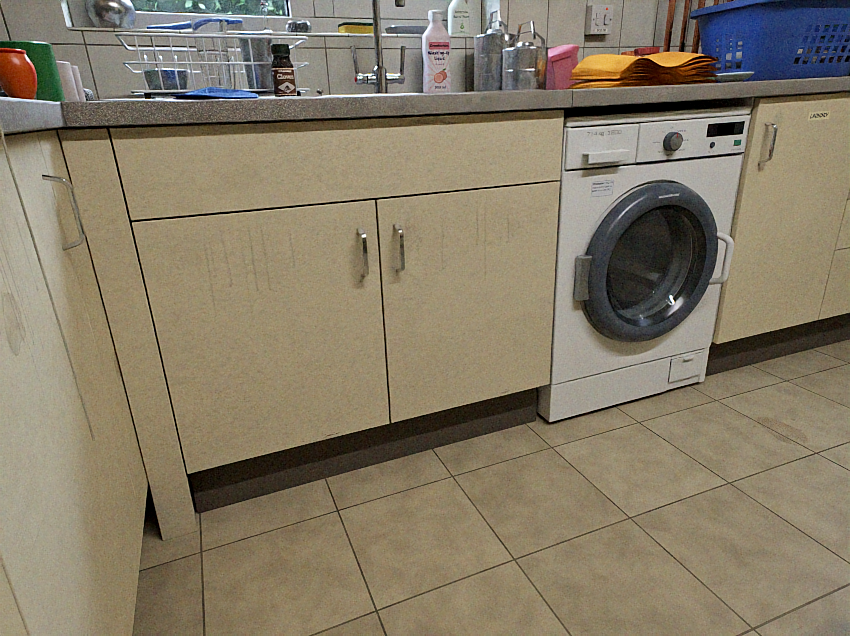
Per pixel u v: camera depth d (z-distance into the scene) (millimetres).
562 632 997
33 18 1347
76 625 615
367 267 1190
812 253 1784
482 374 1440
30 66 824
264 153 1070
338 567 1152
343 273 1207
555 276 1458
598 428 1600
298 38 1183
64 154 953
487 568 1135
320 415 1296
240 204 1083
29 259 669
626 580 1098
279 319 1185
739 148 1543
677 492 1334
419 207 1227
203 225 1069
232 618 1050
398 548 1194
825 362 1944
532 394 1608
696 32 1975
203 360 1151
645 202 1423
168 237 1053
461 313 1356
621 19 1936
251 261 1125
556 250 1435
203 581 1134
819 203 1721
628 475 1398
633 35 1974
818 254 1797
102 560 754
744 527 1224
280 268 1152
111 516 839
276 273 1152
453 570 1133
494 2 1783
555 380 1562
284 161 1089
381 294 1273
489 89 1668
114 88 1446
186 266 1081
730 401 1719
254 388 1213
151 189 1017
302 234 1147
